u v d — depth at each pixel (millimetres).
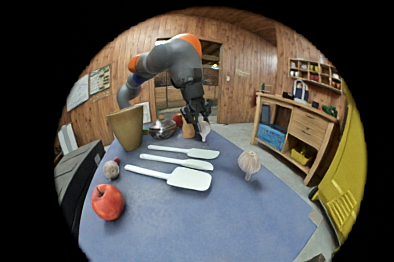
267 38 1507
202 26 1131
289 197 214
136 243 124
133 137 331
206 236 153
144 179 250
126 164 295
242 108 2798
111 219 130
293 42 666
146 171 261
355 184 297
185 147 390
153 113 1968
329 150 961
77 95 773
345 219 304
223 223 174
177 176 244
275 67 2348
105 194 129
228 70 2050
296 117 999
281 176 1203
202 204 206
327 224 562
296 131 1055
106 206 122
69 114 823
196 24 1056
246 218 181
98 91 1099
